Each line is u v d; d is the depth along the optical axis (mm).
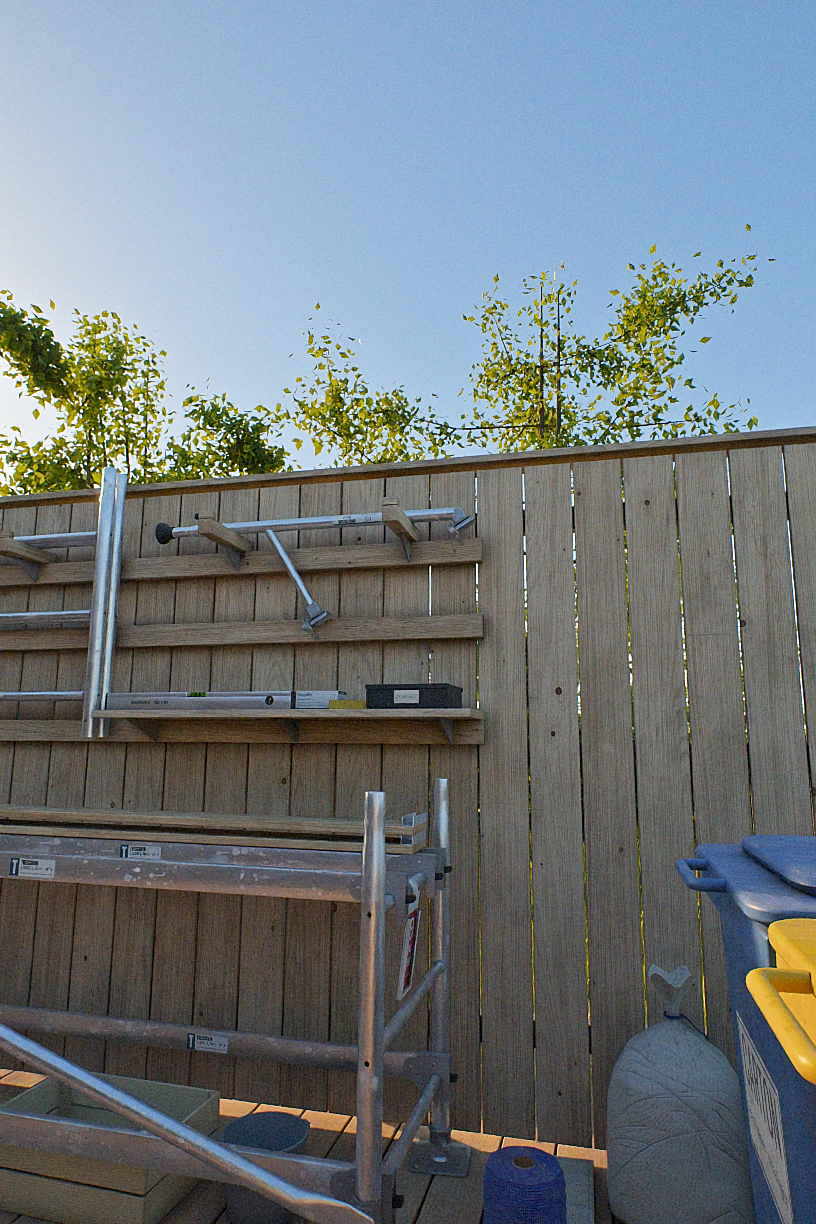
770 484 2136
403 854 1878
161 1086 2005
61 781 2539
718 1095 1655
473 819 2183
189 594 2539
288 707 2112
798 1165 675
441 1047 1993
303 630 2365
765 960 668
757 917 680
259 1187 1373
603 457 2305
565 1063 2016
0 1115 1636
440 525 2359
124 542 2638
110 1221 1662
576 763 2139
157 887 1717
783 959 559
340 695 2227
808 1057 355
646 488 2220
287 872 1648
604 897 2061
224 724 2378
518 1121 2020
